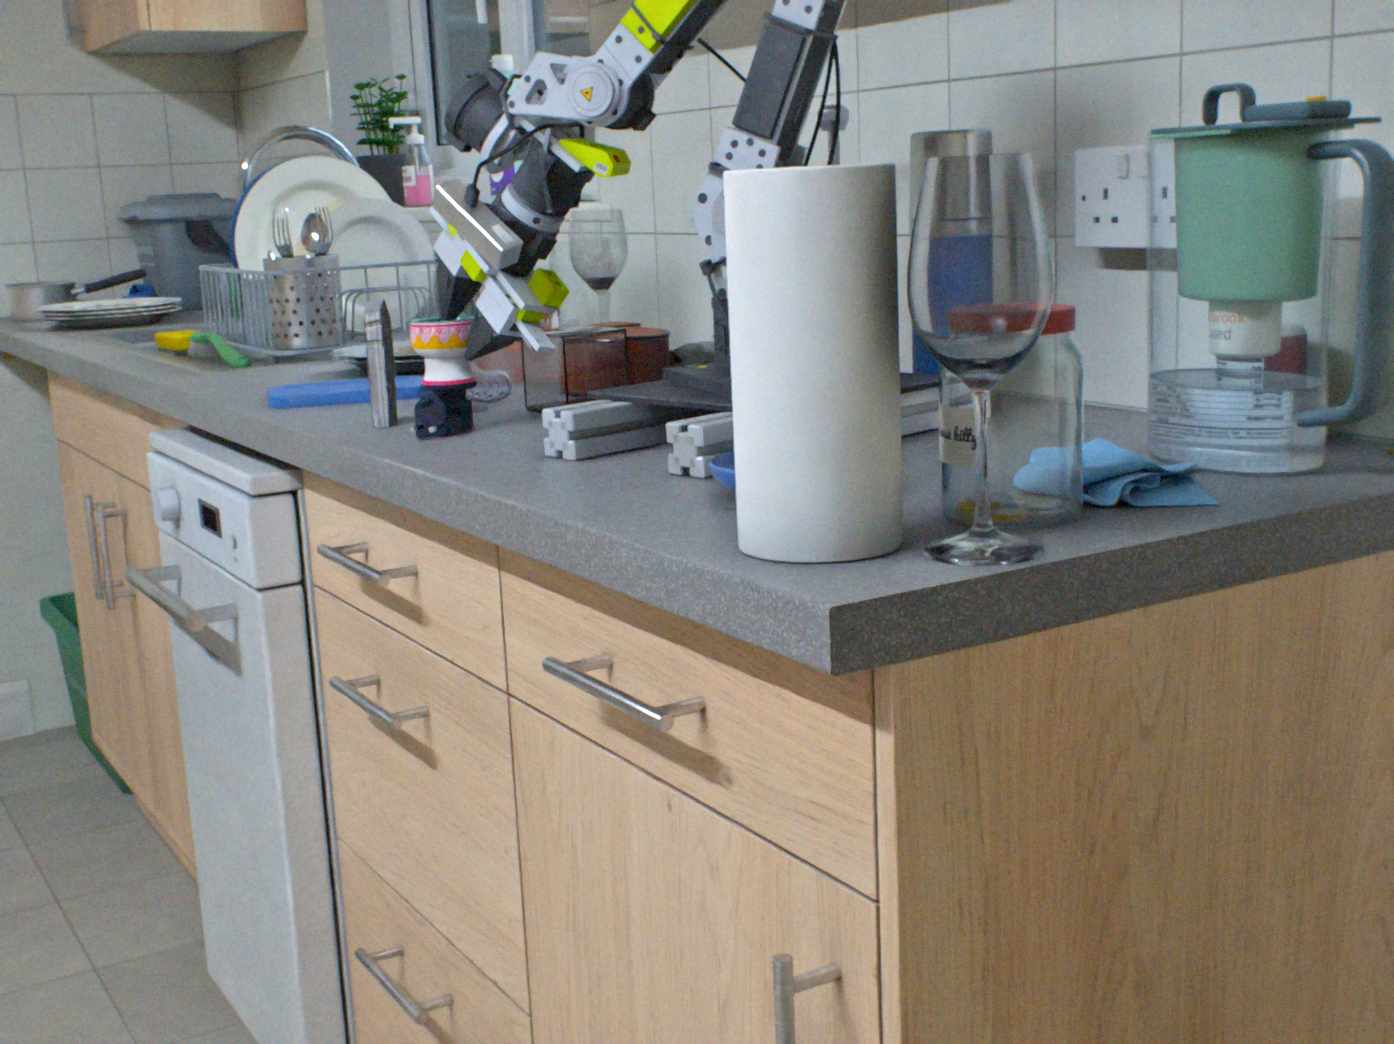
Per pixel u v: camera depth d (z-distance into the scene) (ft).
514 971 4.712
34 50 11.410
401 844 5.416
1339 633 3.562
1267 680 3.464
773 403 3.125
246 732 6.198
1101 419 4.782
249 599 5.890
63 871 9.529
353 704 5.642
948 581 2.986
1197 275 3.876
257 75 11.755
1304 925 3.653
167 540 6.873
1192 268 3.890
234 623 6.120
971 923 3.132
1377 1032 3.855
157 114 11.869
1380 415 4.207
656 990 3.939
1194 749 3.380
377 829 5.612
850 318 3.077
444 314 5.112
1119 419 4.767
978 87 5.316
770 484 3.165
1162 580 3.257
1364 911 3.758
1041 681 3.130
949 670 3.007
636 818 3.900
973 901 3.126
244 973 6.794
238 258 8.208
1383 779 3.720
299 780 5.961
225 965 7.080
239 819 6.489
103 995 8.008
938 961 3.103
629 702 3.534
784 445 3.131
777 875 3.380
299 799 5.972
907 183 5.691
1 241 11.468
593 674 3.989
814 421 3.106
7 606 11.871
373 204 8.105
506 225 4.745
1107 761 3.255
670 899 3.808
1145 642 3.259
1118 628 3.214
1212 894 3.478
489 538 4.081
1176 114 4.635
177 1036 7.581
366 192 8.502
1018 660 3.091
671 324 7.210
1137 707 3.275
